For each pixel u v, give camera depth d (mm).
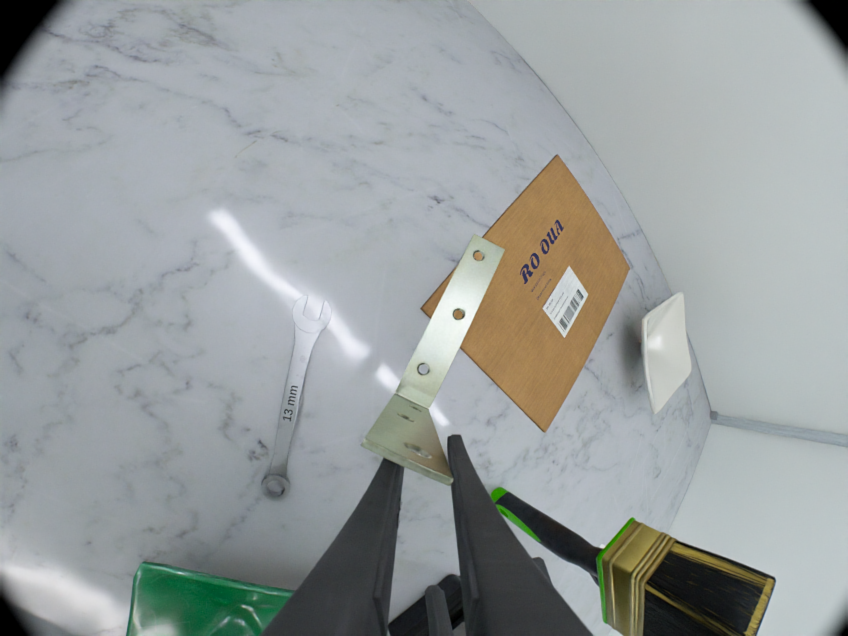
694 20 182
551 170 344
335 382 242
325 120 232
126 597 153
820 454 383
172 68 168
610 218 403
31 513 126
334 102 234
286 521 221
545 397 334
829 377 326
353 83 241
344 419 245
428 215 276
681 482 560
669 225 401
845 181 180
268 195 216
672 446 516
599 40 259
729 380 522
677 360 431
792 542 340
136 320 173
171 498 180
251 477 210
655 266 466
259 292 216
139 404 173
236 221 206
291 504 223
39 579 122
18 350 129
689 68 221
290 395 222
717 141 260
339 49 232
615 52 260
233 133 199
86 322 154
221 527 196
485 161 305
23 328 130
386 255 260
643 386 443
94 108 144
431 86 277
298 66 217
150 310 178
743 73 189
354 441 248
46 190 133
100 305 159
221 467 200
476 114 301
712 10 166
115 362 165
